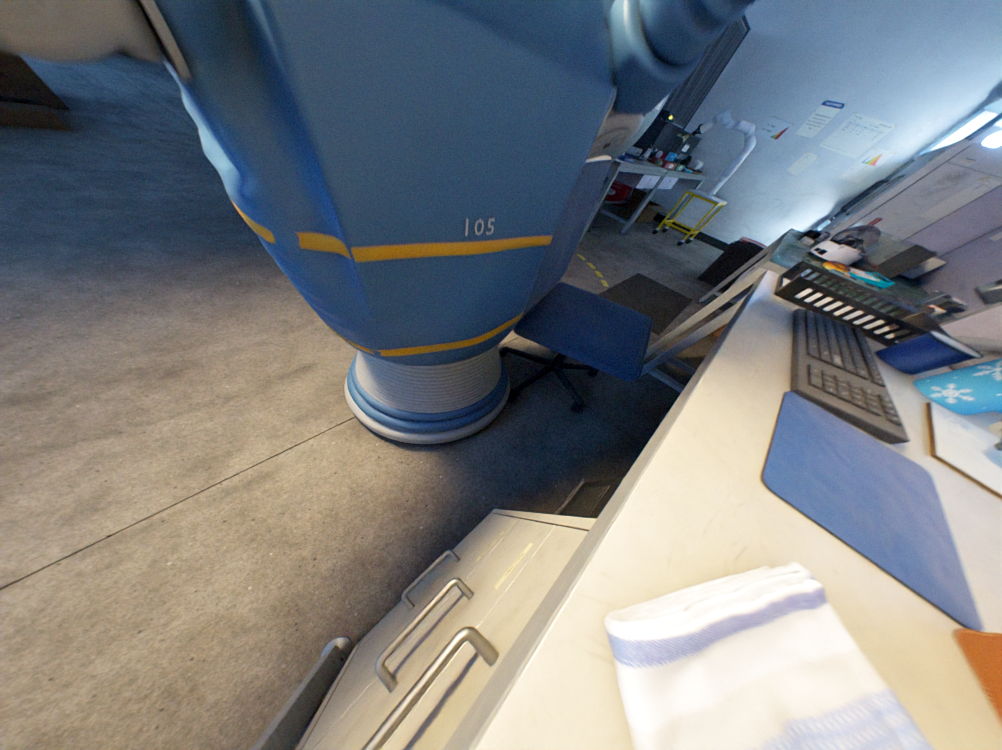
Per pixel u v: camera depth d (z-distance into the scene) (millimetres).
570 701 128
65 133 1674
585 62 301
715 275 2594
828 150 2760
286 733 339
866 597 197
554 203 388
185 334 946
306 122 186
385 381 637
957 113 2256
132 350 863
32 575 522
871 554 218
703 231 3818
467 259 377
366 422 780
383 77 188
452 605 343
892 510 257
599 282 2079
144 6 143
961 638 189
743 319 500
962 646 187
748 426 296
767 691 137
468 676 198
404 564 667
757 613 152
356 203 246
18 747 412
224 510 654
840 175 2809
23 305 877
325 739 273
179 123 2216
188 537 608
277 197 247
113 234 1189
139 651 494
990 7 1957
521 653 140
